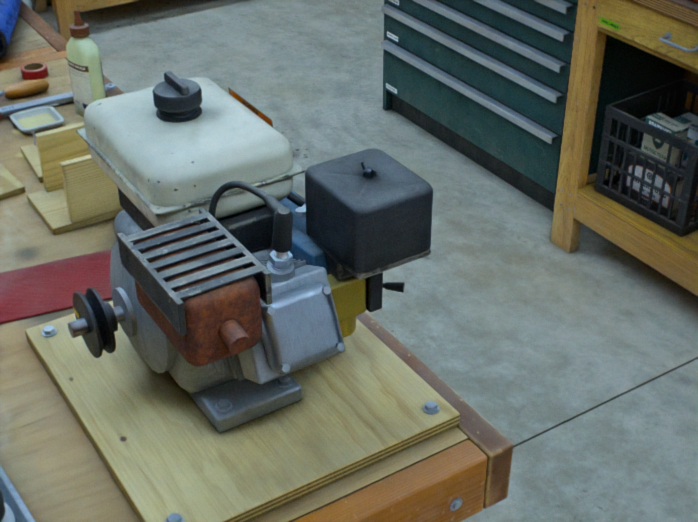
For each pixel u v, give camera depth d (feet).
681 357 9.474
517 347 9.597
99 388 4.232
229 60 15.207
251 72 14.844
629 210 10.144
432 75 12.417
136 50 15.524
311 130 13.309
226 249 3.424
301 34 16.055
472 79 11.922
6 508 3.352
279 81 14.582
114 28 16.268
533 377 9.240
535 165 11.419
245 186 3.531
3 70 7.080
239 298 3.199
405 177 3.570
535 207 11.701
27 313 4.758
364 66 15.021
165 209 3.612
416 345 9.622
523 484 8.160
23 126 6.320
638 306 10.130
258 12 16.853
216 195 3.622
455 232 11.261
